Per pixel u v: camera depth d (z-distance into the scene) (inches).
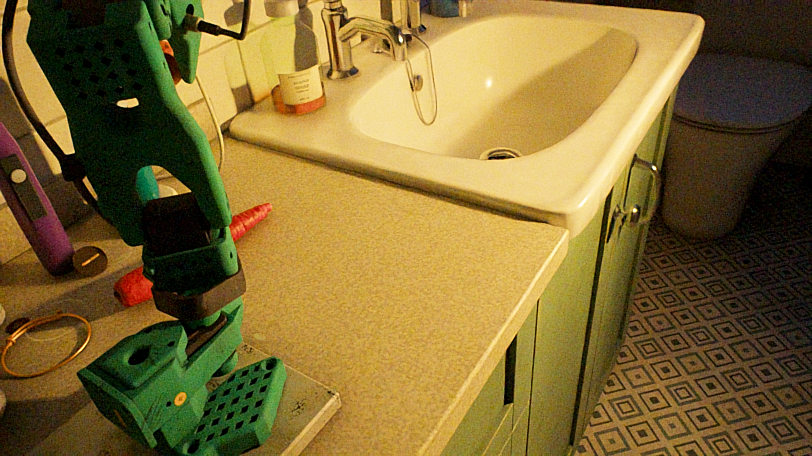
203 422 14.37
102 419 15.55
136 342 13.68
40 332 19.25
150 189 22.98
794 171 80.34
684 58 31.90
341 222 22.74
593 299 35.15
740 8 68.59
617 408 53.22
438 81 38.42
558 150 25.36
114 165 12.22
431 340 17.57
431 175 24.16
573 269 29.01
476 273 19.77
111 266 21.74
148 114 11.59
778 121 56.04
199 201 13.59
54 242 20.76
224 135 30.39
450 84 39.50
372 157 26.14
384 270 20.28
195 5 17.15
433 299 18.95
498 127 39.10
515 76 41.52
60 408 16.70
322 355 17.46
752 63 65.67
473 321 18.04
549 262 20.07
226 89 29.69
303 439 14.80
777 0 66.26
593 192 22.46
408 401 15.91
